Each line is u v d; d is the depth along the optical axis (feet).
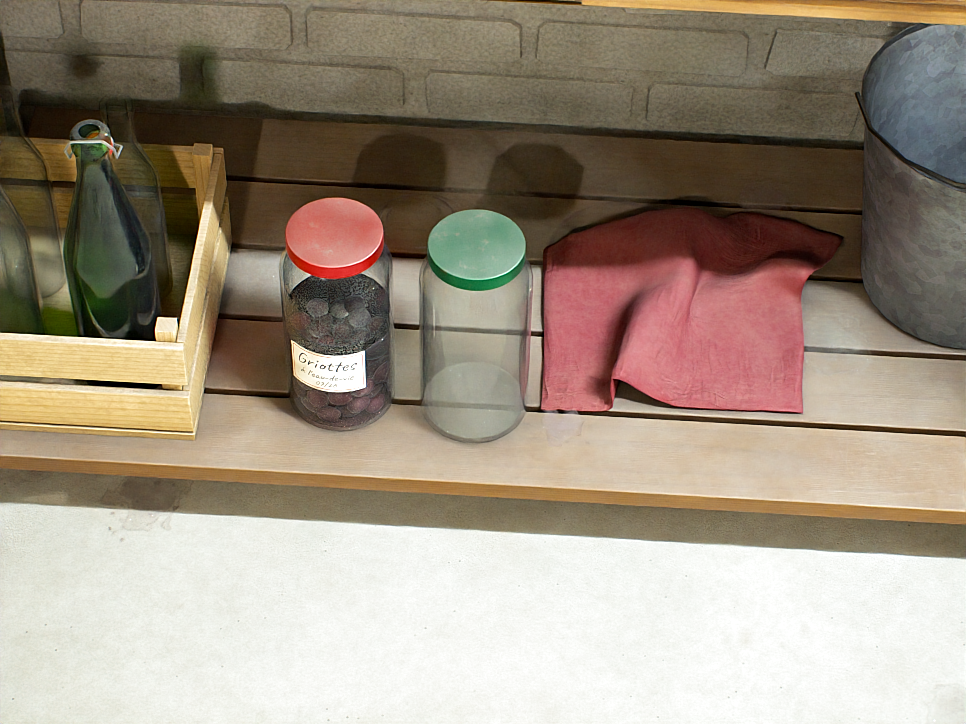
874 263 6.879
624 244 7.051
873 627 6.675
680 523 6.917
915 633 6.663
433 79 7.590
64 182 7.340
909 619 6.695
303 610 6.686
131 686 6.503
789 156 7.468
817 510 6.547
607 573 6.790
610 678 6.545
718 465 6.606
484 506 6.950
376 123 7.757
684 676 6.553
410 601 6.713
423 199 7.312
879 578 6.792
